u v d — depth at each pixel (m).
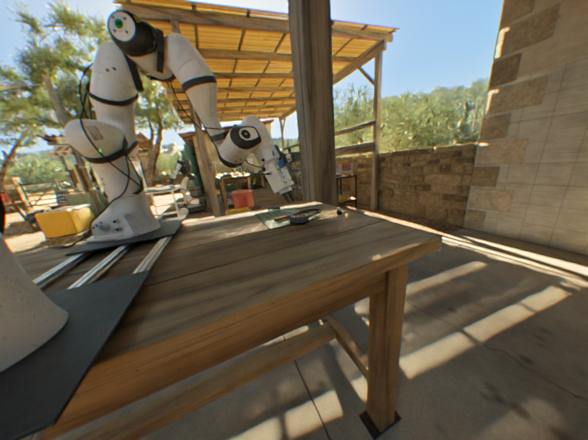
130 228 0.681
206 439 0.761
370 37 2.759
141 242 0.698
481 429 0.715
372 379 0.702
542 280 1.433
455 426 0.730
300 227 0.692
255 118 0.696
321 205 0.998
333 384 0.904
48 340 0.260
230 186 6.382
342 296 0.486
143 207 0.717
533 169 1.846
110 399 0.316
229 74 3.283
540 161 1.798
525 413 0.746
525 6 1.695
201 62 0.598
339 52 3.252
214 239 0.656
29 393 0.195
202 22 1.973
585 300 1.225
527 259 1.701
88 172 3.530
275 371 0.986
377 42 3.081
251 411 0.835
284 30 2.294
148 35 0.538
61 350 0.242
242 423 0.798
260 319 0.336
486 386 0.841
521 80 1.803
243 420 0.808
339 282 0.394
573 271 1.495
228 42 2.534
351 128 3.737
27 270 0.555
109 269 0.512
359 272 0.411
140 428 0.647
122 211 0.672
